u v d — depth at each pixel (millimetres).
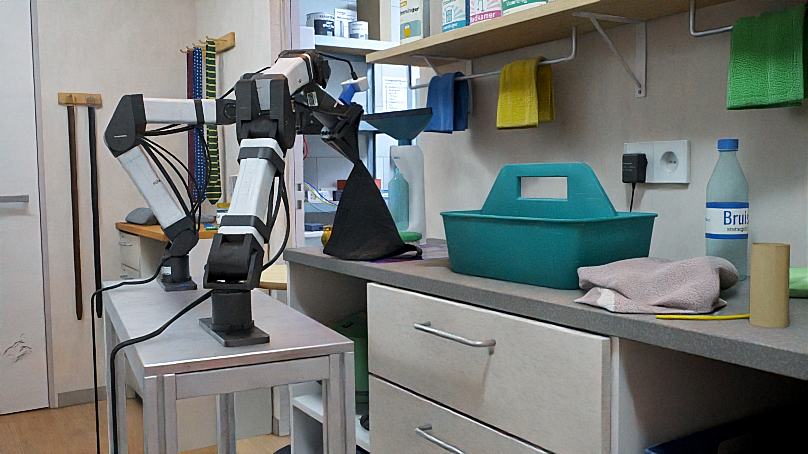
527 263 1229
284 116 1325
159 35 3791
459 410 1261
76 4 3579
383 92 4501
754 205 1301
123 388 1827
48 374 3592
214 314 1193
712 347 855
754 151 1296
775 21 1148
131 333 1223
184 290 1670
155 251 3407
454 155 2034
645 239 1258
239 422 3141
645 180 1476
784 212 1256
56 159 3565
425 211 2166
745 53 1188
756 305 893
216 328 1186
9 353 3499
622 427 998
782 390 1195
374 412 1509
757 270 890
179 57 3850
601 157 1591
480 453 1217
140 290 1680
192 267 3003
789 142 1243
